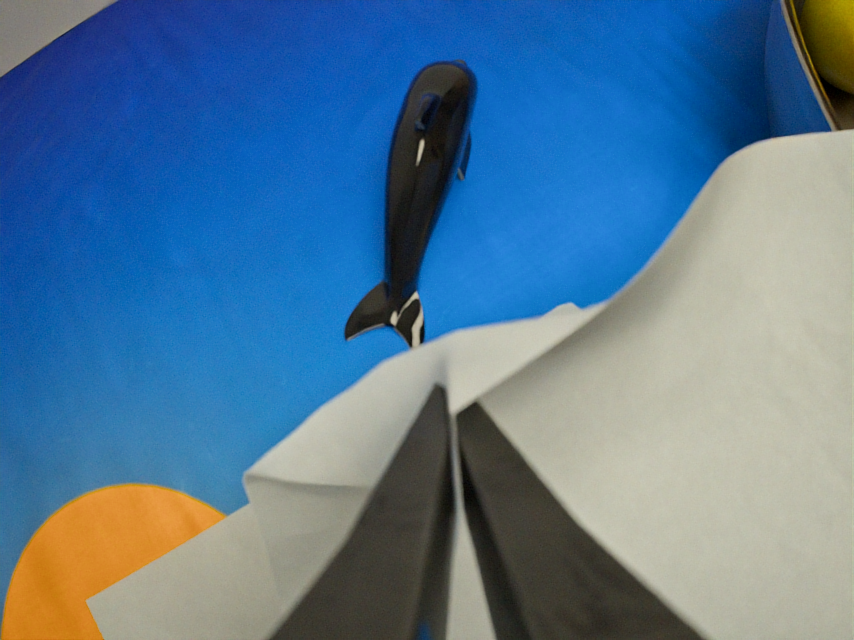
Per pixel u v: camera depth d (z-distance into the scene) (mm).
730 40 239
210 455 188
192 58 249
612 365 133
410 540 60
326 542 139
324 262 209
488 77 234
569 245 206
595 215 210
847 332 127
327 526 136
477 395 77
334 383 194
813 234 129
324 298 204
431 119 176
